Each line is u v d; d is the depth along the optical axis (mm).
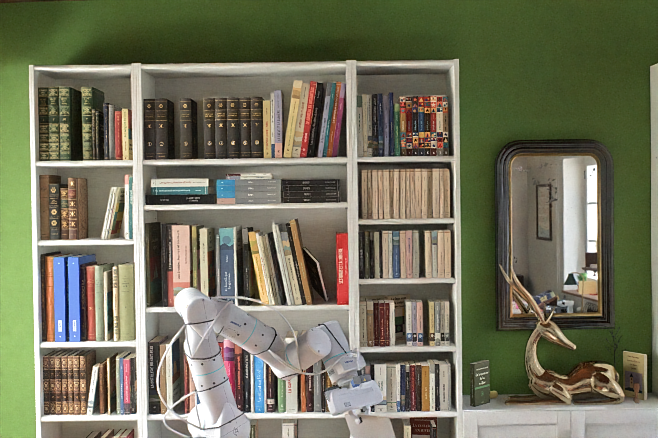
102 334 3561
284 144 3698
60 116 3546
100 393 3574
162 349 3555
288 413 3552
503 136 3786
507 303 3751
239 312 2983
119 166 3664
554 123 3783
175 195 3538
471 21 3776
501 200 3727
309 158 3519
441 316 3550
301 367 3043
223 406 2925
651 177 3777
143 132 3542
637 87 3778
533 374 3617
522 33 3776
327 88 3534
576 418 3508
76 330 3548
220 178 3787
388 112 3534
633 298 3797
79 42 3788
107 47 3788
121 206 3651
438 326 3546
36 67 3516
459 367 3528
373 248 3545
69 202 3552
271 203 3531
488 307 3802
